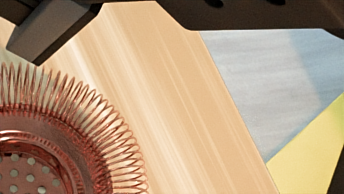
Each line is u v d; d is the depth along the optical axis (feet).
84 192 1.118
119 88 1.199
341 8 0.345
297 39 4.207
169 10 0.417
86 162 1.131
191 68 1.226
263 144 4.010
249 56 4.137
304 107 4.102
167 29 1.239
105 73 1.203
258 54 4.148
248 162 1.197
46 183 1.138
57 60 1.197
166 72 1.218
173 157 1.181
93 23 1.223
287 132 4.048
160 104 1.202
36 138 1.127
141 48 1.223
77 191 1.112
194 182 1.175
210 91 1.220
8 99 1.116
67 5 0.502
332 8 0.351
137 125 1.187
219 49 4.123
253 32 4.180
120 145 1.158
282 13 0.382
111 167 1.163
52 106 1.119
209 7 0.401
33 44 0.568
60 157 1.122
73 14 0.509
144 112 1.194
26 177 1.140
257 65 4.130
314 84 4.148
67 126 1.125
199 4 0.402
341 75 4.186
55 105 1.171
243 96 4.068
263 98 4.082
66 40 0.544
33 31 0.551
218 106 1.215
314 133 4.024
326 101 4.130
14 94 1.114
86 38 1.214
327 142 4.020
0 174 1.136
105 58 1.210
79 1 0.484
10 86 1.175
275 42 4.183
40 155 1.140
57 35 0.543
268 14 0.387
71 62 1.200
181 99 1.209
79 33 1.215
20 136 1.123
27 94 1.116
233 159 1.194
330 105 4.082
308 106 4.107
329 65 4.192
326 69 4.183
